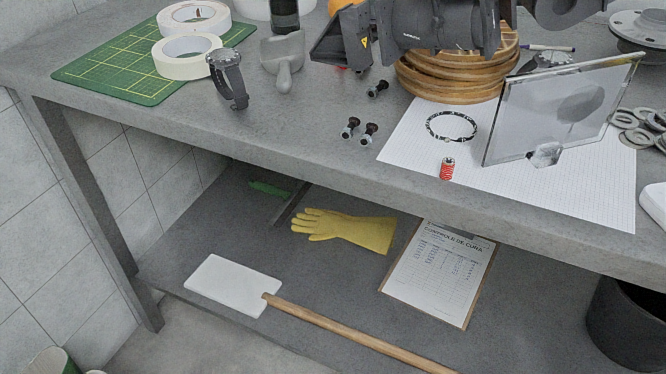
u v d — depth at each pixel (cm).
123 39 84.7
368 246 128.0
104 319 128.1
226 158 161.2
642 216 51.7
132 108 69.1
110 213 109.2
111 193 117.2
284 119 66.2
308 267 124.9
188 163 142.5
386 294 118.1
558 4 47.0
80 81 74.0
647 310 113.2
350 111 67.4
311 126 64.9
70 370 96.8
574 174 56.8
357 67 52.3
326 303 116.7
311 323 111.9
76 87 73.3
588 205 53.0
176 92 71.8
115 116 72.3
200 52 80.6
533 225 50.9
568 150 60.2
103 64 77.9
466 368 104.0
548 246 51.6
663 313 110.1
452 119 65.6
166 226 141.4
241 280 119.7
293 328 111.8
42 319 108.8
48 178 99.5
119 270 119.9
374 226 133.2
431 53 52.5
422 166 58.3
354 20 49.1
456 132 63.3
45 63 79.1
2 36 82.9
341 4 83.1
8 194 92.3
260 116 66.8
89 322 123.1
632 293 113.4
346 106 68.4
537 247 52.3
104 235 109.6
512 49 65.6
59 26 89.8
